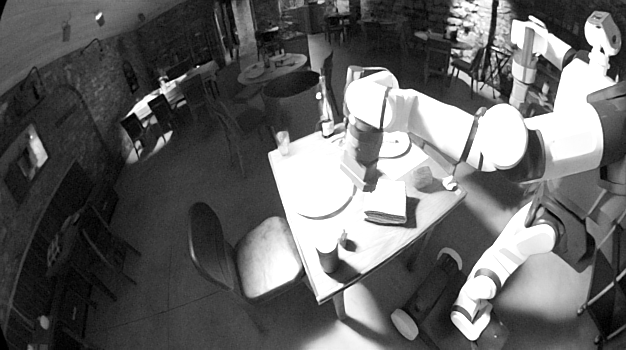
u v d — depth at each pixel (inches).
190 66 210.13
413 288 49.07
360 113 14.63
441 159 81.46
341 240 27.42
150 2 113.90
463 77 146.99
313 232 30.62
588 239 9.47
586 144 4.84
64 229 30.79
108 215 72.38
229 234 67.08
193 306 48.70
